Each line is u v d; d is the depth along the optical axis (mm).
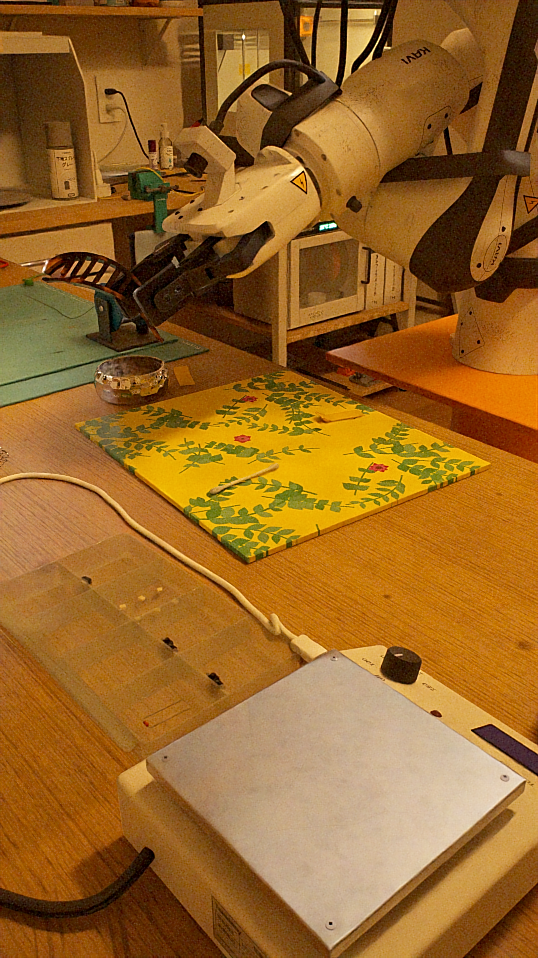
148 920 323
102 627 486
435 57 715
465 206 717
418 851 291
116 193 2022
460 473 645
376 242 789
